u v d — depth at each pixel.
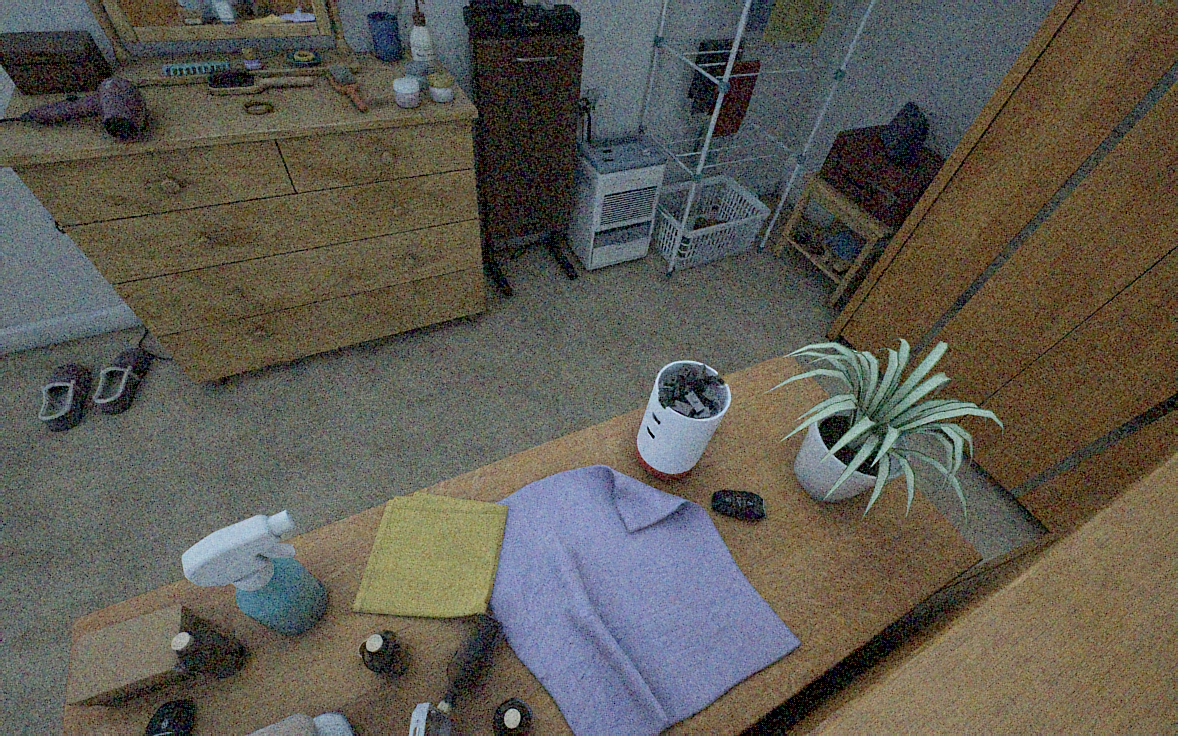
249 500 1.462
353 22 1.477
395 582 0.612
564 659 0.582
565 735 0.538
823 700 0.612
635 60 1.973
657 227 2.390
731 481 0.761
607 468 0.724
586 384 1.881
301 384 1.739
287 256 1.433
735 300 2.294
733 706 0.572
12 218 1.445
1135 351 1.319
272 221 1.343
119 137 1.047
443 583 0.618
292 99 1.277
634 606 0.628
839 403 0.602
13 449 1.481
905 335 1.879
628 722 0.550
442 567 0.629
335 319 1.667
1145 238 1.240
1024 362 1.555
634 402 1.852
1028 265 1.471
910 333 1.859
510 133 1.741
